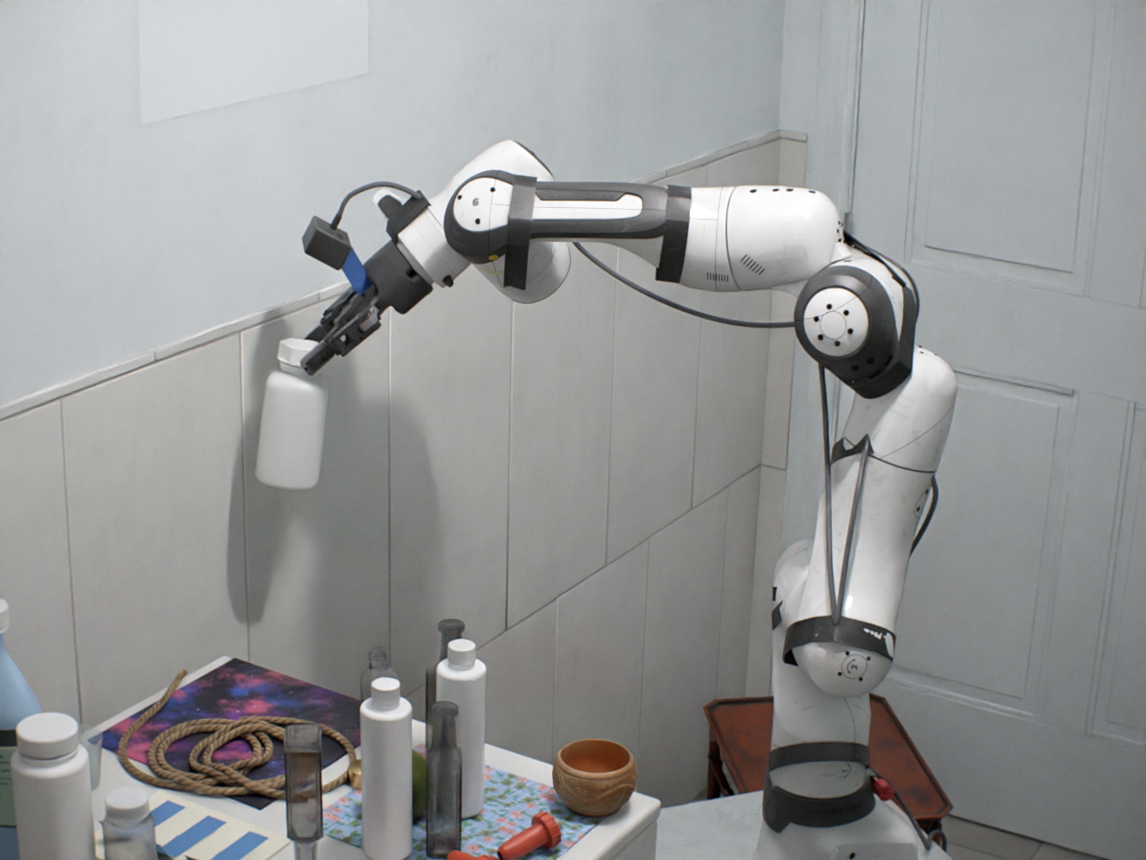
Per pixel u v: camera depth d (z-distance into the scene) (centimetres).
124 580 226.4
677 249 212.0
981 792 370.2
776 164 358.1
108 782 207.5
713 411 354.4
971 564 359.8
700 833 240.3
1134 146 323.6
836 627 206.5
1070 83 326.9
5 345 203.8
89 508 219.0
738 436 365.8
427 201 227.5
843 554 210.6
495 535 297.0
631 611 341.5
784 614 217.9
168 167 220.5
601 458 321.3
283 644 255.7
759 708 358.3
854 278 202.5
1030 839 367.9
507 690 309.1
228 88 226.6
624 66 304.9
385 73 252.3
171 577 233.7
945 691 369.5
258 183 234.8
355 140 249.7
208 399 233.6
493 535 296.5
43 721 183.1
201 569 238.3
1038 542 351.6
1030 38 328.6
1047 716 358.9
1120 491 340.7
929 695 371.0
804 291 204.6
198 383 231.5
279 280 241.9
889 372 205.3
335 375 254.7
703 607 367.0
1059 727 358.2
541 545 309.6
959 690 368.2
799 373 366.4
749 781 333.1
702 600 366.0
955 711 368.9
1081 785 358.6
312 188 244.0
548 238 214.3
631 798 208.5
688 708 370.0
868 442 208.8
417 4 255.4
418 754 201.7
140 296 220.7
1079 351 338.2
